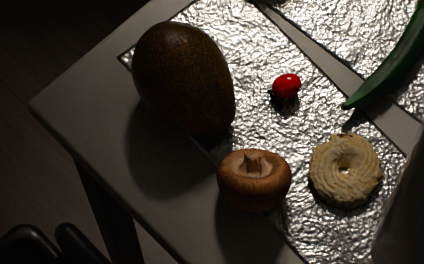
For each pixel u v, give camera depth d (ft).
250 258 2.652
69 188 5.512
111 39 2.895
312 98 2.821
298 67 2.857
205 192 2.721
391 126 2.789
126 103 2.820
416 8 2.861
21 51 5.825
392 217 1.874
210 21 2.913
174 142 2.776
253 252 2.658
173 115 2.646
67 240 2.409
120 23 5.888
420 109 2.807
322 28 2.903
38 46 5.836
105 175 2.741
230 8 2.929
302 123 2.793
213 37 2.893
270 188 2.552
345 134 2.752
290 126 2.790
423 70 2.850
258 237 2.674
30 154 5.587
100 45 2.888
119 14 5.910
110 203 3.431
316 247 2.661
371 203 2.706
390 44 2.882
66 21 5.895
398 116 2.800
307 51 2.876
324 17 2.916
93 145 2.774
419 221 1.748
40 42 5.845
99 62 2.868
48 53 5.819
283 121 2.796
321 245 2.663
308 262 2.646
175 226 2.686
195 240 2.672
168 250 2.699
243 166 2.620
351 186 2.676
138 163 2.753
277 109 2.809
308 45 2.884
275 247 2.663
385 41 2.886
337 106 2.812
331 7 2.928
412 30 2.826
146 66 2.614
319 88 2.832
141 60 2.628
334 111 2.806
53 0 5.948
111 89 2.836
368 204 2.705
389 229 1.922
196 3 2.935
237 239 2.672
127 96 2.828
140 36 2.898
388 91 2.787
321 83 2.838
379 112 2.805
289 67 2.857
